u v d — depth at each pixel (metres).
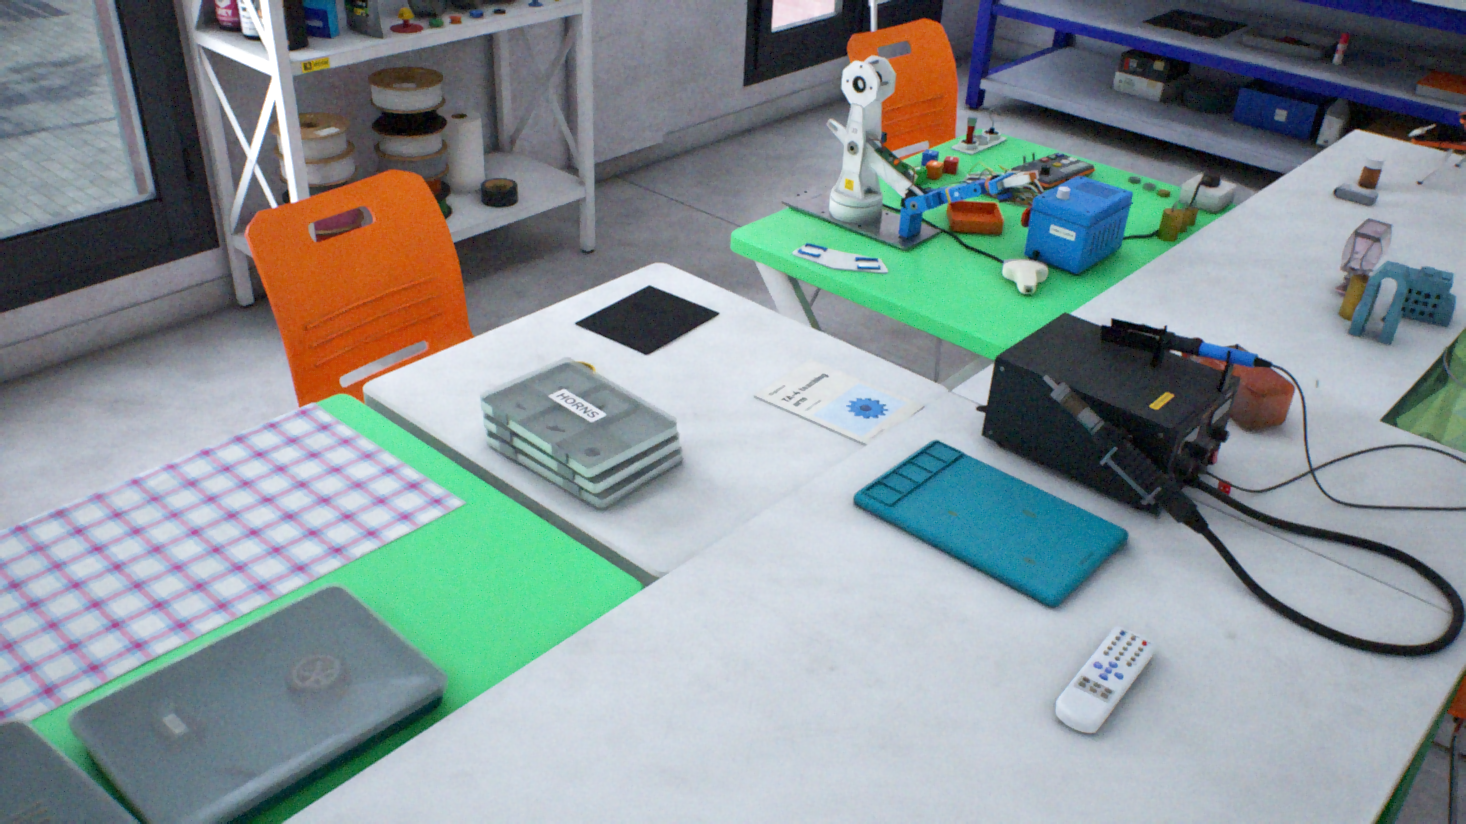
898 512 1.597
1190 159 5.025
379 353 2.410
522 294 3.766
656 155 4.729
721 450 1.770
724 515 1.641
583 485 1.629
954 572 1.532
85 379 3.248
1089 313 2.140
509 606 1.472
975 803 1.230
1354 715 1.357
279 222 2.232
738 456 1.759
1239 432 1.837
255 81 3.423
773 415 1.855
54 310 3.253
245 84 3.405
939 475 1.671
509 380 1.905
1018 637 1.437
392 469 1.693
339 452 1.721
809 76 5.262
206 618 1.431
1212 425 1.664
